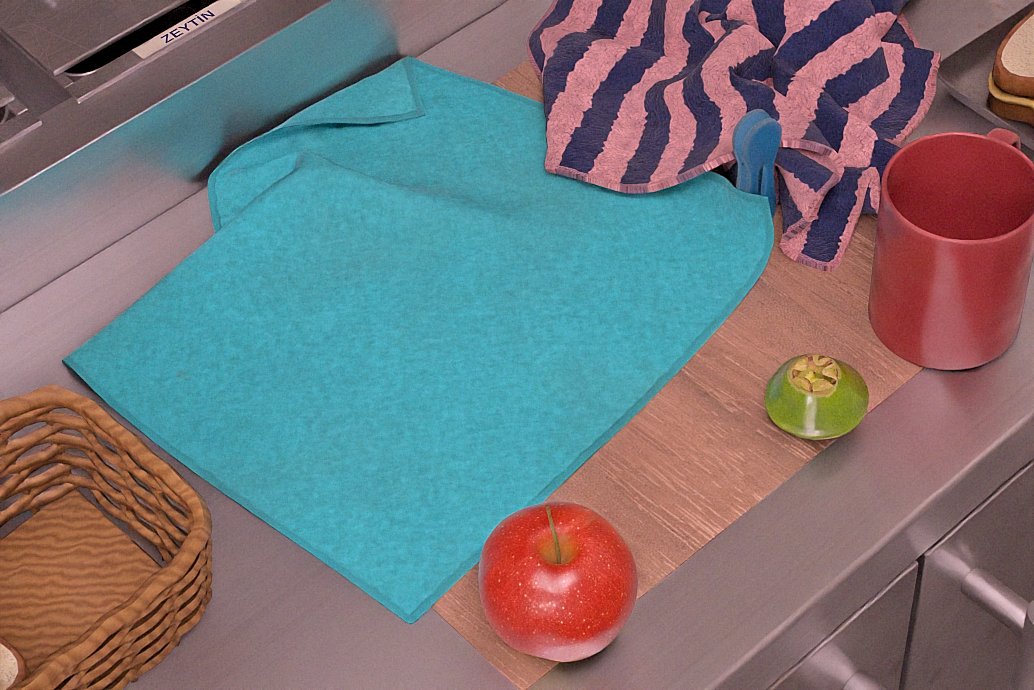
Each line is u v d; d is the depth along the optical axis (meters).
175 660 0.966
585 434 1.040
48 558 1.004
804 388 1.008
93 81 1.130
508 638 0.925
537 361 1.074
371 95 1.211
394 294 1.113
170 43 1.148
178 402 1.071
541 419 1.048
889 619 1.052
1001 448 1.025
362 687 0.949
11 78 1.221
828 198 1.119
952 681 1.190
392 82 1.218
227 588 0.991
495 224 1.141
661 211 1.143
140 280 1.134
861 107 1.176
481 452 1.036
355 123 1.209
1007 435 1.026
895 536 0.992
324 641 0.968
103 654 0.905
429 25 1.243
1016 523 1.109
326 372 1.078
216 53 1.145
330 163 1.152
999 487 1.065
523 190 1.161
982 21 1.238
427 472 1.029
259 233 1.136
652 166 1.157
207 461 1.044
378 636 0.968
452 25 1.258
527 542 0.918
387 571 0.990
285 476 1.033
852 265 1.109
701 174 1.149
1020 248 0.997
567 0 1.261
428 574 0.988
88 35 1.151
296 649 0.966
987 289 1.008
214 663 0.963
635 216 1.142
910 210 1.068
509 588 0.912
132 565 0.998
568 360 1.073
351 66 1.215
